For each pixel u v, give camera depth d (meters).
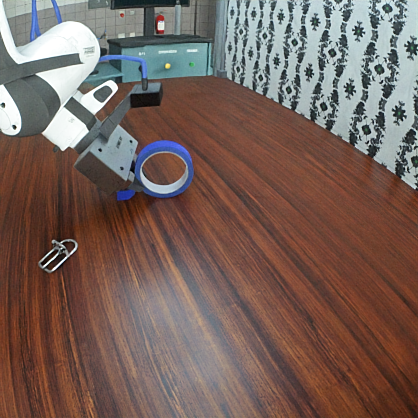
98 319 0.330
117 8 1.388
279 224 0.487
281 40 0.926
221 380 0.279
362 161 0.707
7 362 0.261
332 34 0.713
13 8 3.623
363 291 0.375
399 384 0.256
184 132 0.768
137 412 0.244
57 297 0.347
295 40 0.864
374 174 0.656
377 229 0.487
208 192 0.550
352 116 0.758
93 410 0.239
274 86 1.048
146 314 0.342
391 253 0.437
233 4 1.105
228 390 0.270
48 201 0.509
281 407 0.253
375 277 0.396
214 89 1.148
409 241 0.462
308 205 0.534
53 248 0.409
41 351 0.283
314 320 0.341
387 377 0.266
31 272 0.375
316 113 0.891
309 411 0.246
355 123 0.755
